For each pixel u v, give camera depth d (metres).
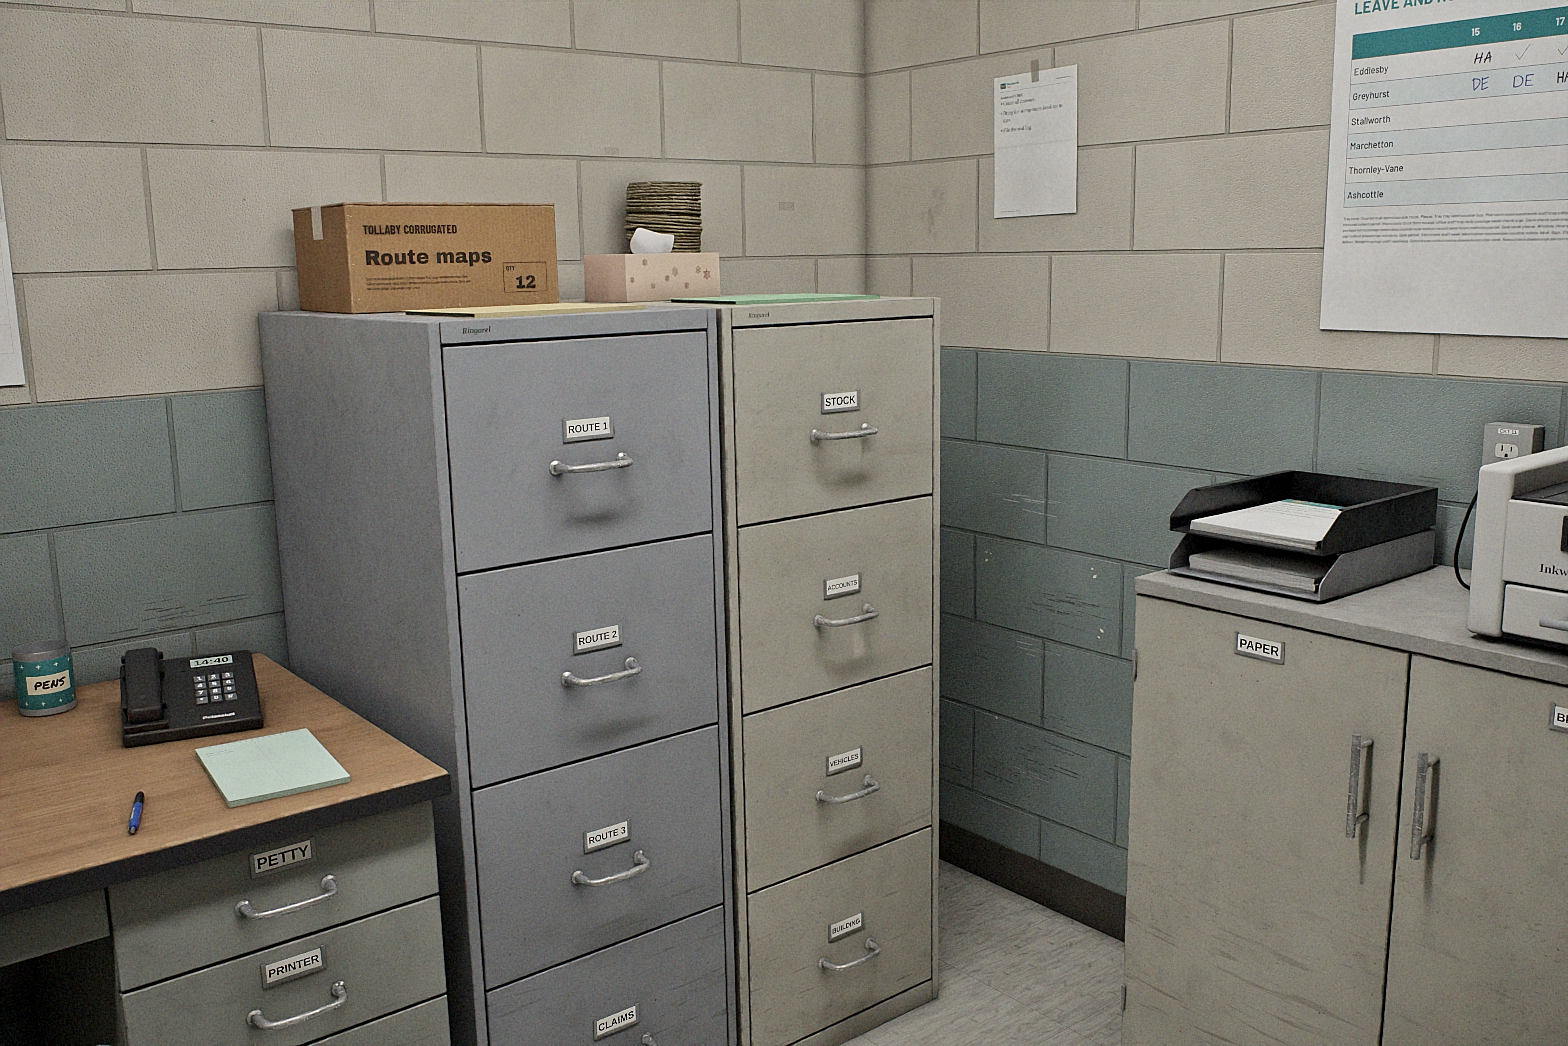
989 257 2.886
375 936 1.834
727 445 2.149
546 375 1.932
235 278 2.311
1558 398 2.043
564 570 1.994
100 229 2.170
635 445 2.041
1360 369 2.281
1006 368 2.892
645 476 2.060
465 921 1.983
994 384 2.924
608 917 2.129
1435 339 2.176
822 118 3.047
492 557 1.918
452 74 2.499
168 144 2.216
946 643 3.146
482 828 1.968
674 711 2.154
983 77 2.832
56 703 2.095
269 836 1.696
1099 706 2.818
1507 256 2.069
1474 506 2.164
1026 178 2.778
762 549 2.220
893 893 2.527
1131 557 2.704
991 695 3.056
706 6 2.818
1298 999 2.045
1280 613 1.977
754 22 2.898
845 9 3.045
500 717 1.961
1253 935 2.093
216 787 1.795
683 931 2.227
